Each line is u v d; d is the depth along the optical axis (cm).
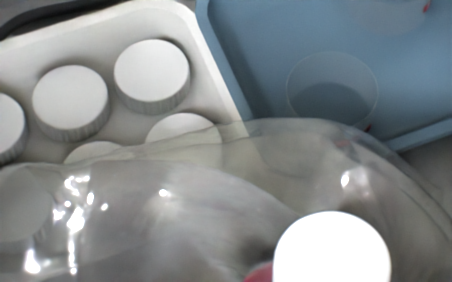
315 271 40.5
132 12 65.0
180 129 61.0
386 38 66.0
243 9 66.9
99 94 62.3
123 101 63.2
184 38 64.8
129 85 62.6
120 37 65.5
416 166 61.7
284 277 40.4
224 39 65.5
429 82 64.3
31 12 66.7
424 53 65.4
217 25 65.6
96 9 67.7
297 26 66.5
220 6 66.1
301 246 41.1
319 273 40.5
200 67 63.4
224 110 61.5
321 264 40.7
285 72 64.8
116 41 65.5
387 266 40.6
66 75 63.0
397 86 64.2
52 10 66.9
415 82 64.3
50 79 62.9
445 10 67.1
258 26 66.6
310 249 41.0
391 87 64.1
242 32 66.3
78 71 63.1
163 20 65.3
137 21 65.3
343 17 66.9
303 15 67.0
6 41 63.8
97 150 60.4
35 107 61.9
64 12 67.1
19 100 63.9
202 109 63.1
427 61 65.1
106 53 65.4
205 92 63.2
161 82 62.7
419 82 64.3
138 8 65.0
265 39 66.0
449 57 65.2
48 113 61.6
